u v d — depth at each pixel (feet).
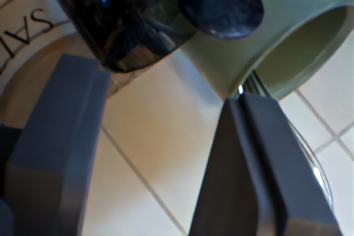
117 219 1.763
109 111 1.818
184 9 1.116
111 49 1.058
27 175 0.176
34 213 0.182
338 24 1.584
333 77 1.864
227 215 0.251
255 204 0.212
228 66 1.386
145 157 1.798
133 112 1.820
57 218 0.187
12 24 1.336
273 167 0.227
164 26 1.106
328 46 1.642
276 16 1.328
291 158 0.240
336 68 1.870
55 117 0.211
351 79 1.866
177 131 1.815
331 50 1.650
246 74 1.356
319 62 1.675
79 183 0.189
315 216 0.201
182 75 1.846
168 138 1.811
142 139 1.807
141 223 1.764
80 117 0.217
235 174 0.250
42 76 1.360
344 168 1.816
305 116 1.839
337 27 1.593
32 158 0.181
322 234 0.201
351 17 1.530
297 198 0.210
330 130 1.842
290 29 1.314
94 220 1.759
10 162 0.175
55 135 0.199
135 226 1.762
